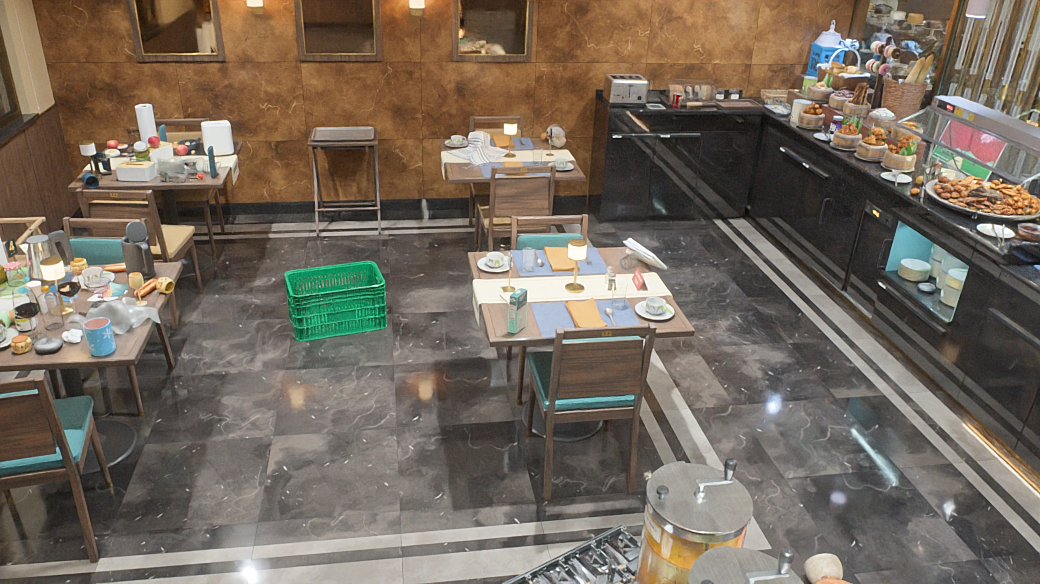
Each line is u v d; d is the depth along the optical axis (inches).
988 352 158.33
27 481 116.01
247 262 221.18
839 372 180.96
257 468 144.48
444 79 242.95
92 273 143.69
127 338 126.55
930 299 178.02
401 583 122.01
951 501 142.99
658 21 245.05
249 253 226.48
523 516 136.06
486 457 149.74
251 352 179.56
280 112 239.67
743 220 263.27
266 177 248.19
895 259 189.87
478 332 191.30
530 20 238.01
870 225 197.58
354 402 163.90
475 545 129.66
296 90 237.44
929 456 154.51
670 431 158.98
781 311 206.57
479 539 130.89
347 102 241.50
